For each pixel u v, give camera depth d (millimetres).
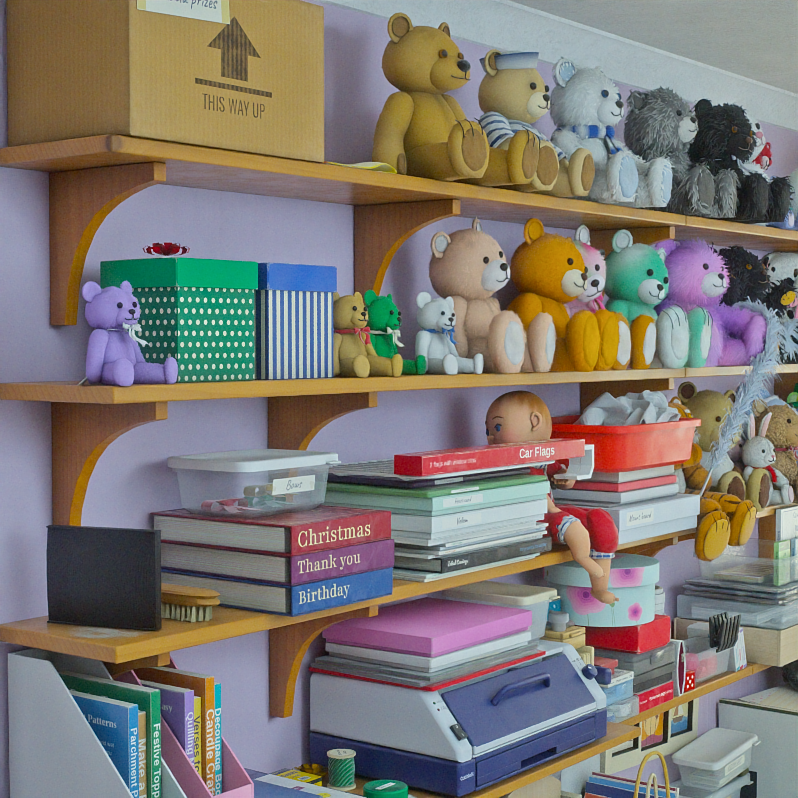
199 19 1752
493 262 2305
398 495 2157
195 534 1959
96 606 1786
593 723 2382
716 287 2815
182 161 1753
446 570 2150
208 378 1828
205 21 1760
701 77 3239
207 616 1836
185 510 2026
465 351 2284
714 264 2833
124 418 1793
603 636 2693
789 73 3329
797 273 3167
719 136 2915
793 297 3089
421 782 2131
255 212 2164
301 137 1903
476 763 2126
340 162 2313
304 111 1907
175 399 1746
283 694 2193
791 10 2688
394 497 2161
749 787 3311
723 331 2847
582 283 2408
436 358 2208
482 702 2197
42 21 1752
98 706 1749
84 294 1715
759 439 3088
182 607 1837
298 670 2196
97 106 1701
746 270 3023
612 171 2466
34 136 1768
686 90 3207
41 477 1868
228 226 2121
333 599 1924
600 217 2571
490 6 2585
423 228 2486
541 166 2277
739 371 2956
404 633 2165
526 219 2613
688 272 2812
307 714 2282
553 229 2809
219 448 2118
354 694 2201
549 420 2469
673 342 2583
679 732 3241
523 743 2221
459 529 2181
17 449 1838
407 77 2181
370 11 2353
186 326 1798
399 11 2409
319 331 1991
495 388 2667
